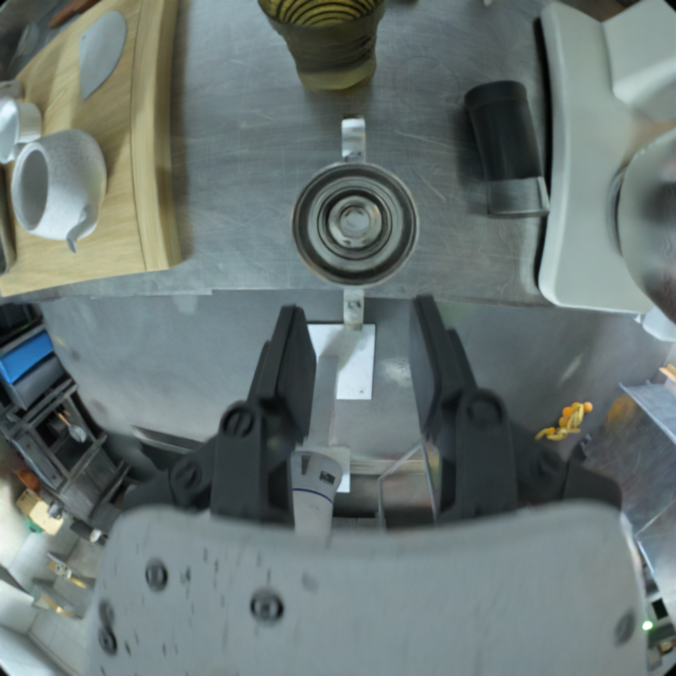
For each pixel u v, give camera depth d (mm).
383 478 1658
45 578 923
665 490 587
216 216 245
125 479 1966
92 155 155
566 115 136
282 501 65
